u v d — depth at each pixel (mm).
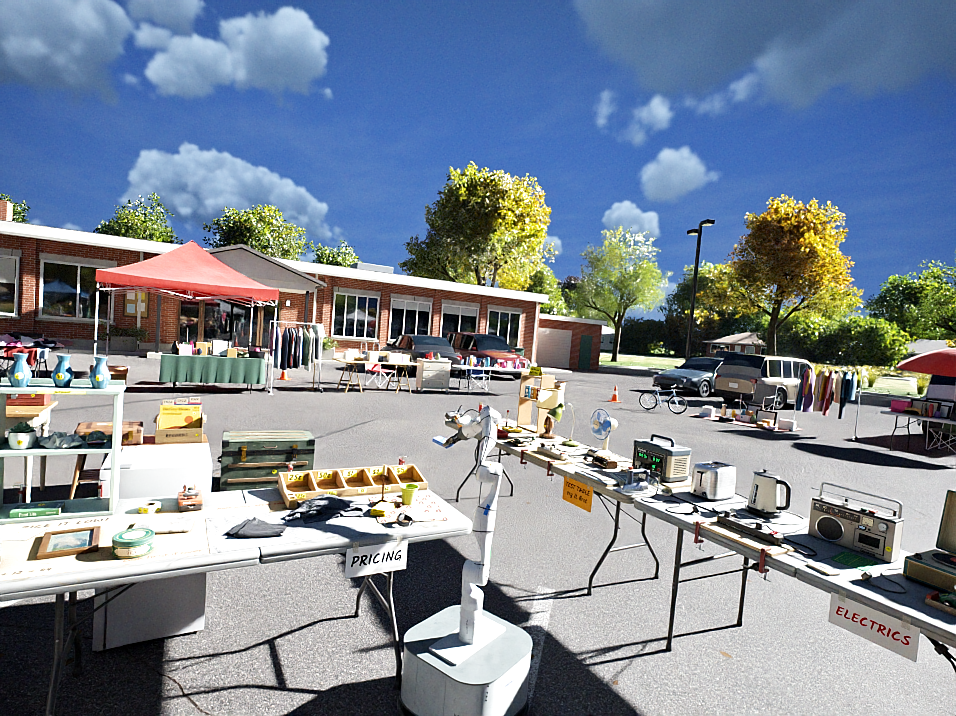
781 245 35867
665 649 2723
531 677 2411
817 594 3512
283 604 2862
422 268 37714
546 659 2557
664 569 3717
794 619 3148
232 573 3161
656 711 2251
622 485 3135
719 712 2277
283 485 2454
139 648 2395
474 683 1901
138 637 2413
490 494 2188
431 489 5163
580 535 4246
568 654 2612
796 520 2738
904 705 2424
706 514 2717
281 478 2506
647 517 4834
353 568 2045
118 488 2233
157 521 2025
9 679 2135
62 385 2035
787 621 3117
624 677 2466
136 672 2236
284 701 2135
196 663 2324
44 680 2145
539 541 4050
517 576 3424
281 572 3223
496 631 2230
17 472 4685
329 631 2645
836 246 36149
